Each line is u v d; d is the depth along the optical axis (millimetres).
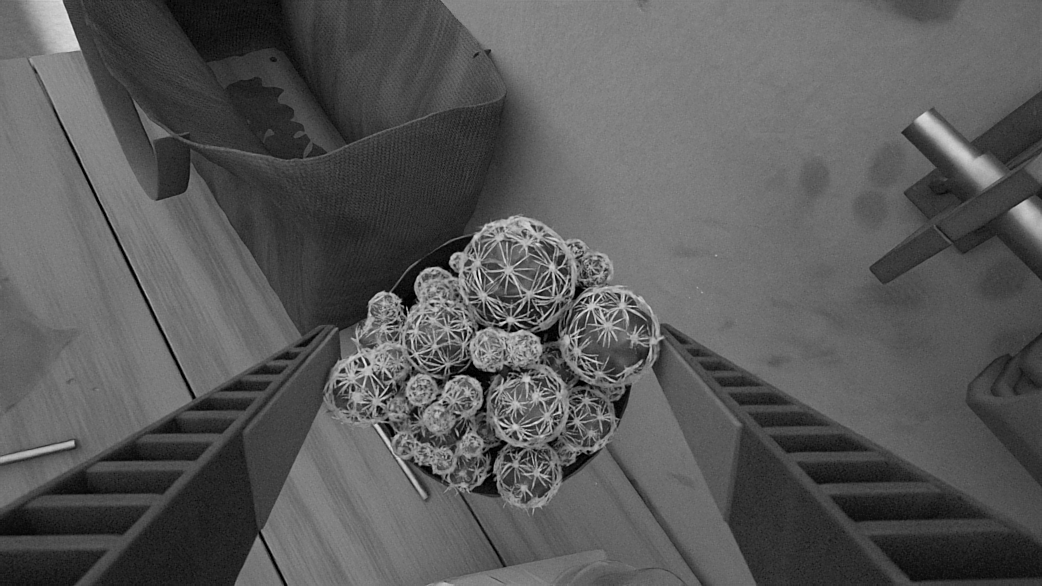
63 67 585
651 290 459
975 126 262
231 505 95
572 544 509
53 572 70
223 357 493
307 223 383
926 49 266
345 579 440
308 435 484
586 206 482
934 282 299
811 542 80
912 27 267
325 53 561
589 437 152
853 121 301
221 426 104
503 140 536
